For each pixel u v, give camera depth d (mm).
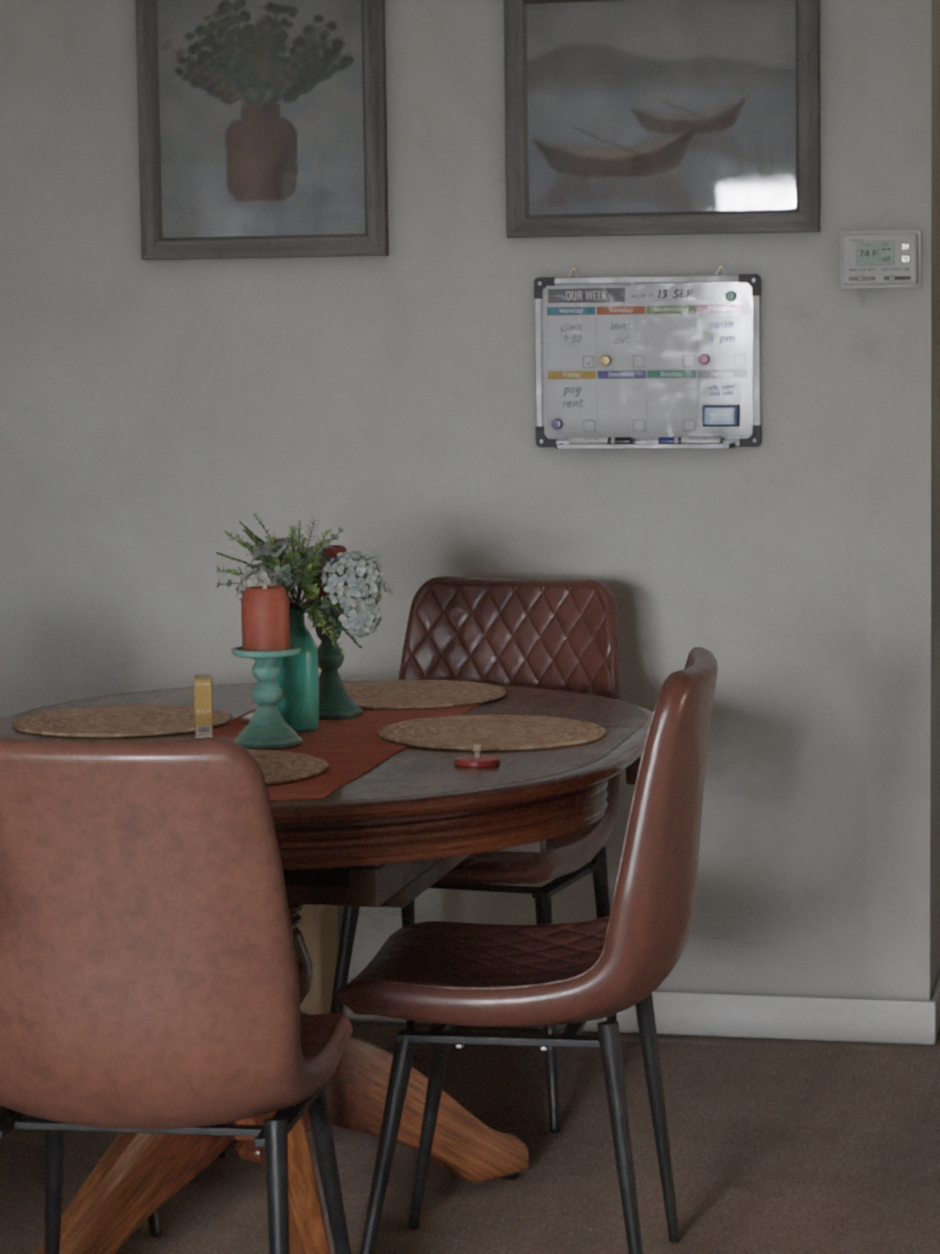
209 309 5923
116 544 6017
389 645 5911
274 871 3553
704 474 5737
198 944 3552
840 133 5613
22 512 6054
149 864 3533
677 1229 4547
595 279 5732
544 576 5827
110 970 3563
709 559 5752
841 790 5740
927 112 5574
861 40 5587
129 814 3521
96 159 5943
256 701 4562
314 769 4289
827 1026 5781
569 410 5773
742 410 5699
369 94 5783
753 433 5693
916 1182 4842
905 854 5726
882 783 5721
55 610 6060
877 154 5602
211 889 3539
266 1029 3586
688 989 5848
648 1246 4531
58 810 3533
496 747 4494
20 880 3565
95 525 6022
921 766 5701
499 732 4646
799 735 5748
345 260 5851
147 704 5092
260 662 4556
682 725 4085
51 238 5981
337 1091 4616
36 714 4930
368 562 4661
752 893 5800
